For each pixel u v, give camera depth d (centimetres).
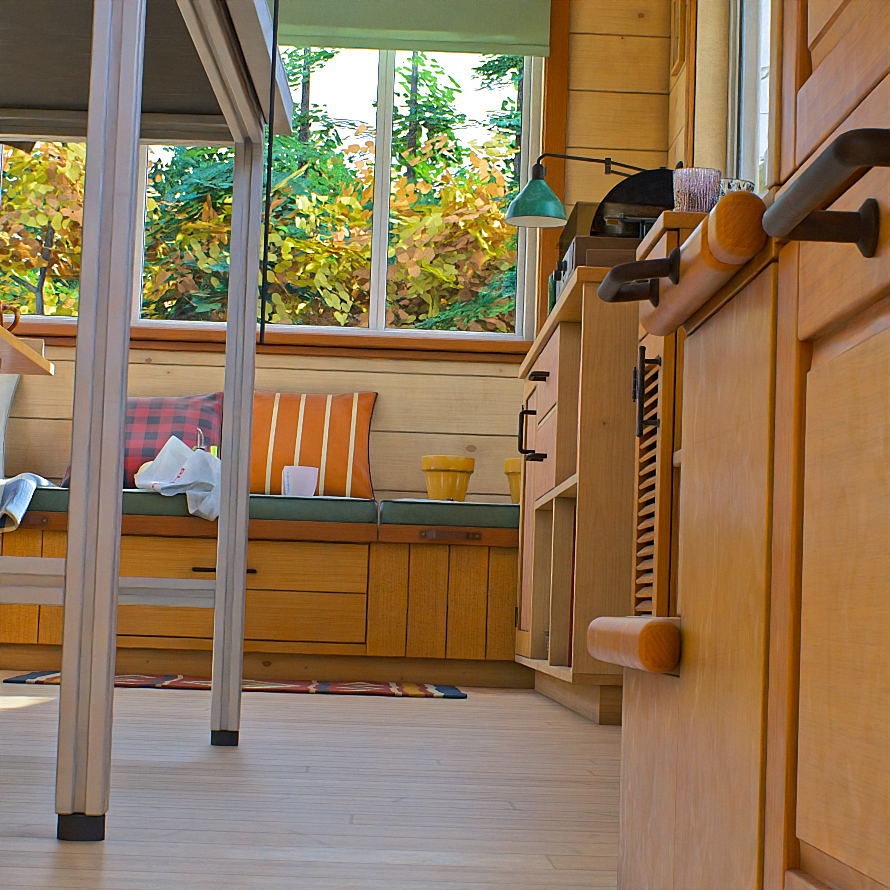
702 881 107.6
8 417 598.5
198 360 610.9
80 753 169.4
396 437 610.9
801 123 89.8
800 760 85.9
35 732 300.9
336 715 379.7
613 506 380.4
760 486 95.3
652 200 448.5
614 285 109.0
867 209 75.0
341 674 549.8
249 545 545.6
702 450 113.3
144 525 543.2
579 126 619.1
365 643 604.9
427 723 363.6
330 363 611.9
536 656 486.3
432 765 265.1
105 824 181.5
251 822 187.8
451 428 611.6
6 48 261.4
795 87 91.4
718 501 107.2
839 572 79.9
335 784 231.5
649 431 365.5
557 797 224.7
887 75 73.4
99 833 169.0
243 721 349.3
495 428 611.9
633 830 137.1
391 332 621.6
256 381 611.0
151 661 548.6
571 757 289.0
